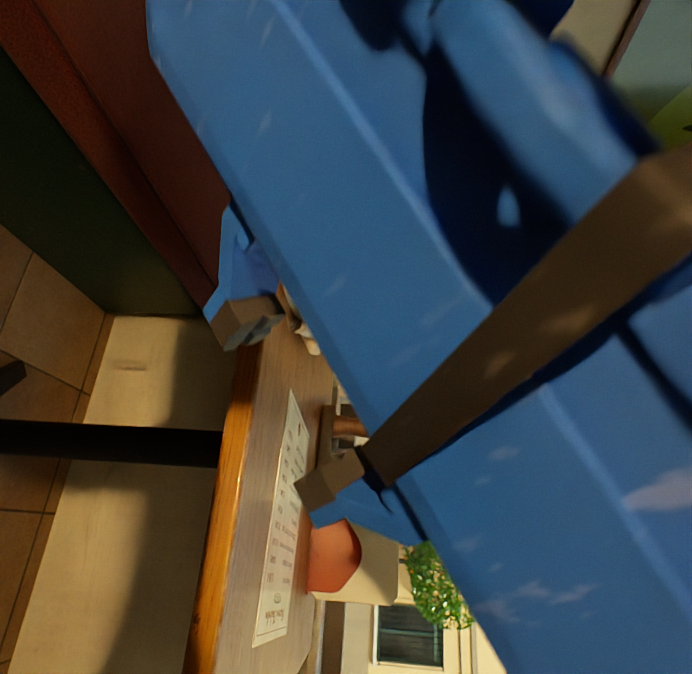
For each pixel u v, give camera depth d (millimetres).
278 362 550
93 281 1253
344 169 84
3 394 1012
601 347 64
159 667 1088
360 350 90
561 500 70
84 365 1346
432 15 69
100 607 1148
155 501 1244
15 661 1114
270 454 527
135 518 1229
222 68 100
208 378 1379
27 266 1119
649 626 65
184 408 1346
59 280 1229
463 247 75
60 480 1263
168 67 113
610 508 65
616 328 62
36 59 597
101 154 745
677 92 1077
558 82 54
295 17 87
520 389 71
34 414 1159
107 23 668
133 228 1013
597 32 971
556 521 71
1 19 552
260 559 500
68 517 1243
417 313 80
